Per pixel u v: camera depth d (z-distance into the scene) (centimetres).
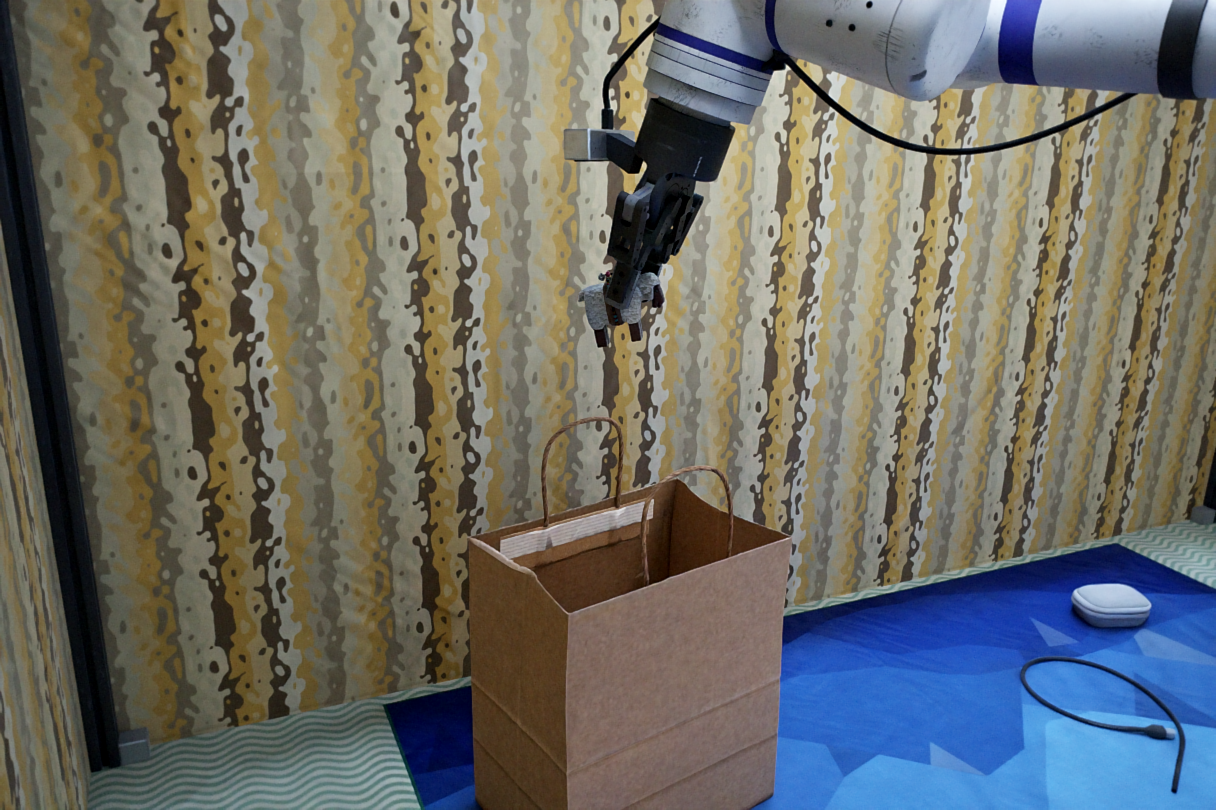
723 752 97.7
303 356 105.5
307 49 97.1
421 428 113.5
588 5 107.5
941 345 143.4
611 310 84.6
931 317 141.1
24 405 90.0
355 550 114.4
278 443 107.1
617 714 87.6
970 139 134.8
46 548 93.4
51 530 97.3
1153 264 157.4
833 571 147.3
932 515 152.8
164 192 95.5
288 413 106.6
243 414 104.7
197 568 107.3
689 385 127.2
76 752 97.8
